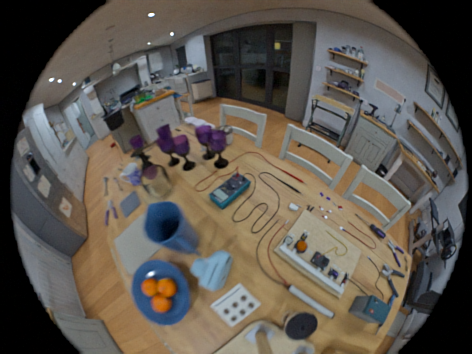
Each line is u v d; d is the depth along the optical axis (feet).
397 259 0.911
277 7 2.682
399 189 4.461
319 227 1.443
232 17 4.520
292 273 1.196
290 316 0.748
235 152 2.388
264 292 1.102
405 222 3.265
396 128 3.358
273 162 2.196
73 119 6.931
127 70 8.481
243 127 7.782
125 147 7.036
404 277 0.697
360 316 0.628
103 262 3.076
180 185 1.980
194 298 1.068
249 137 3.166
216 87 11.750
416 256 2.030
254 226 1.556
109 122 4.232
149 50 8.535
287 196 1.785
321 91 5.579
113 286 2.611
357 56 2.608
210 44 8.044
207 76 10.486
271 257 1.325
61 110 4.071
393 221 1.410
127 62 6.936
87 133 11.131
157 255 1.339
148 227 1.046
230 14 4.073
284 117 8.699
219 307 1.015
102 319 1.560
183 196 1.854
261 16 3.745
